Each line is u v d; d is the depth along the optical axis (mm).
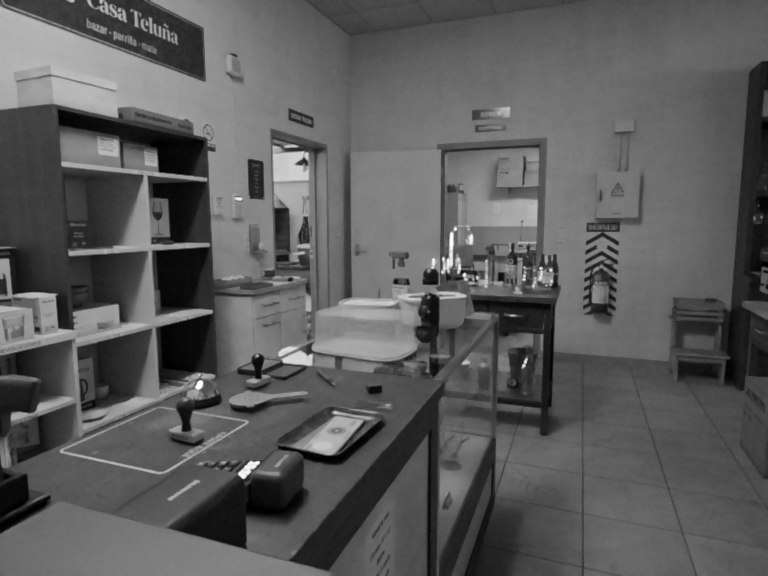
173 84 3151
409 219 5288
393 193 5292
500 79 4925
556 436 3243
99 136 2281
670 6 4369
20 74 2152
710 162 4390
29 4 2327
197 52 3327
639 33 4472
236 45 3697
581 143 4733
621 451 3030
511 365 3612
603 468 2823
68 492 753
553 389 4145
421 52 5168
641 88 4512
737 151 4313
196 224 2933
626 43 4515
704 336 4551
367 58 5377
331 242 5219
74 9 2528
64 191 2265
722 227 4411
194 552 163
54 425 2205
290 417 1036
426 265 5307
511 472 2781
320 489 757
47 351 2169
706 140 4382
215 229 3563
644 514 2382
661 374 4540
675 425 3412
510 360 3611
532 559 2068
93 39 2630
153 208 2752
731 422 3461
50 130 2050
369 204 5358
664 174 4522
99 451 887
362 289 5482
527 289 3488
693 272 4526
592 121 4680
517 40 4832
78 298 2318
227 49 3607
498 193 8746
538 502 2485
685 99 4404
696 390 4112
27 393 702
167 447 901
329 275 5207
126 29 2814
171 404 1113
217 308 3483
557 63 4731
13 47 2273
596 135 4681
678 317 4393
